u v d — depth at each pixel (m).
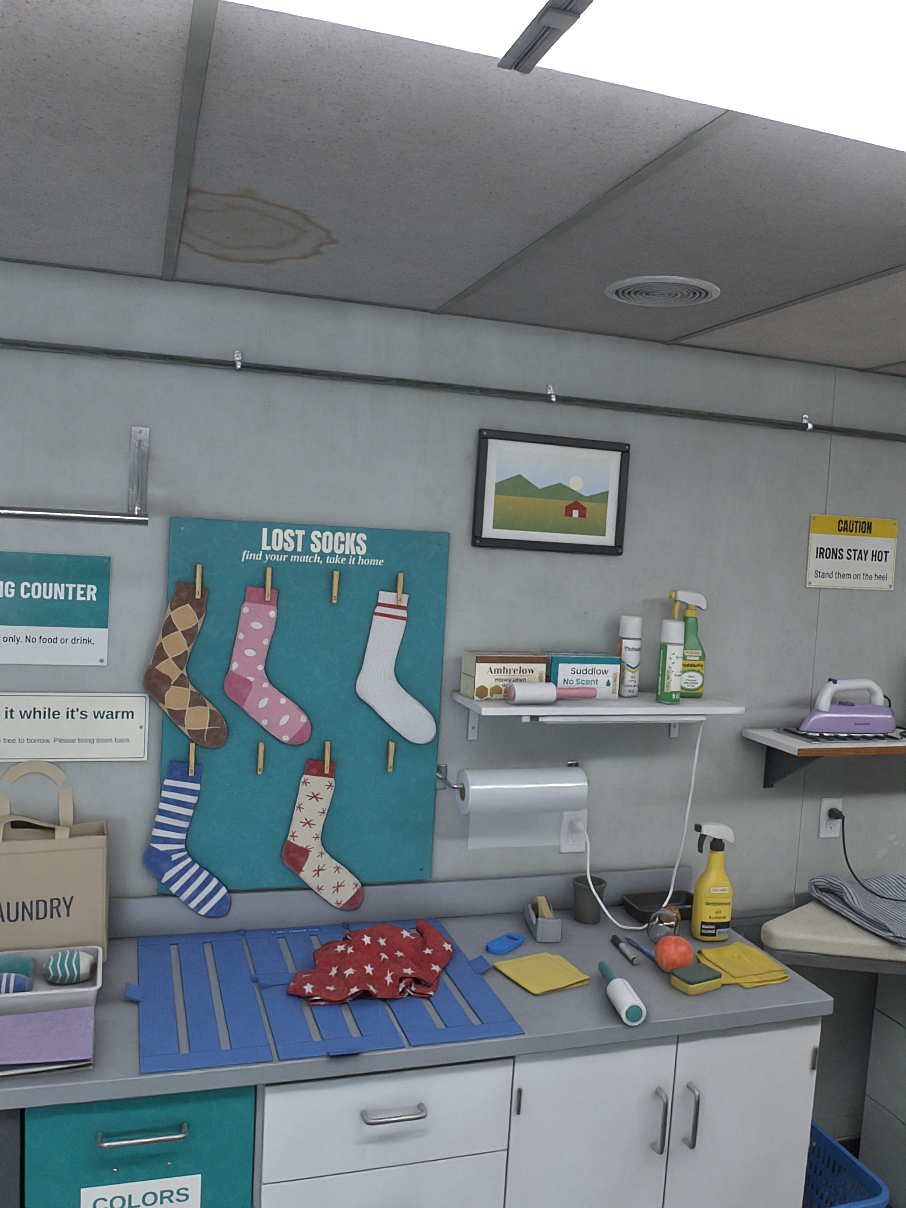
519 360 2.364
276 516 2.214
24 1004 1.782
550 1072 1.878
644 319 2.229
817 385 2.631
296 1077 1.701
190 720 2.159
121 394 2.092
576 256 1.769
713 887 2.315
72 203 1.608
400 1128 1.793
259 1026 1.805
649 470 2.493
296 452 2.217
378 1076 1.772
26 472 2.046
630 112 1.162
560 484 2.411
